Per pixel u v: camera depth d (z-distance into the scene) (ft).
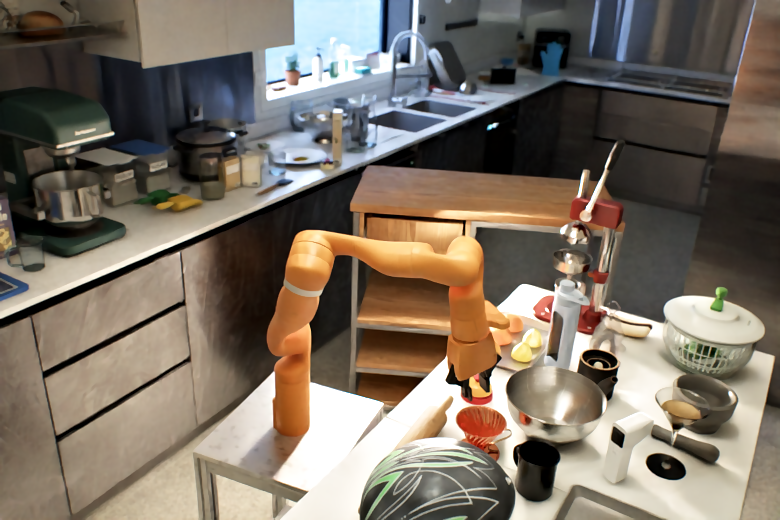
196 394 9.185
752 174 9.825
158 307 8.195
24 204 7.773
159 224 8.498
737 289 10.475
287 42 10.556
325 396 6.716
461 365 4.742
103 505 8.373
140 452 8.565
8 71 8.176
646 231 17.140
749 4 17.983
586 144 19.161
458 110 15.244
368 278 11.052
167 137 10.467
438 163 13.582
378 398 10.185
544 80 18.292
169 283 8.247
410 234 8.955
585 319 7.190
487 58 19.501
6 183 7.936
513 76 17.605
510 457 5.315
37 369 6.995
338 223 11.064
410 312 9.783
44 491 7.463
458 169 14.458
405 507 3.849
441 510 3.801
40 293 6.820
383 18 16.171
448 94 15.932
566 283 6.150
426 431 5.267
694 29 18.835
